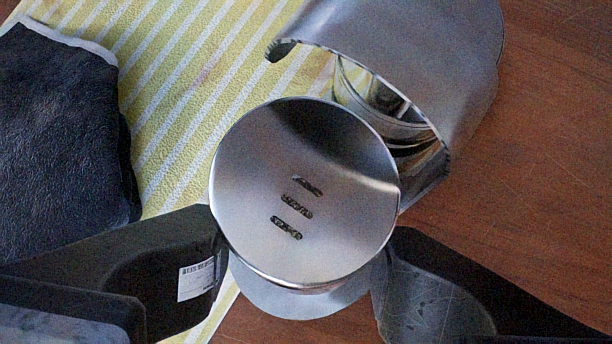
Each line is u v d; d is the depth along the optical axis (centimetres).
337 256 9.5
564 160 21.4
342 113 10.0
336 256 9.5
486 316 8.1
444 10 7.6
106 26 23.3
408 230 11.9
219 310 19.8
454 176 21.3
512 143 21.6
